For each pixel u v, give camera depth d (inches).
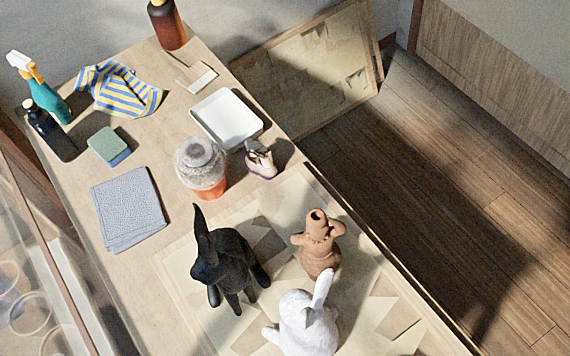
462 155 79.64
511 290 68.24
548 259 69.94
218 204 46.37
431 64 88.88
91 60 59.11
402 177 78.61
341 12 76.38
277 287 40.85
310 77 78.95
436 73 88.41
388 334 39.13
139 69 56.04
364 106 86.32
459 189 76.66
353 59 81.35
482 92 81.82
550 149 75.67
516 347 64.53
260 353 38.33
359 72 90.29
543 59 67.72
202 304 40.70
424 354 38.15
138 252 44.63
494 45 73.78
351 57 80.98
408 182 78.06
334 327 35.20
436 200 76.07
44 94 49.36
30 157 58.91
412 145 81.43
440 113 84.14
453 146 80.64
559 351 63.83
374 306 39.36
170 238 45.05
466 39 78.56
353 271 40.96
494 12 70.45
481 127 81.99
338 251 38.43
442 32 82.40
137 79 55.21
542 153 77.57
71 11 53.61
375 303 39.47
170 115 52.27
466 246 71.97
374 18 85.26
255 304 41.29
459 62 82.89
